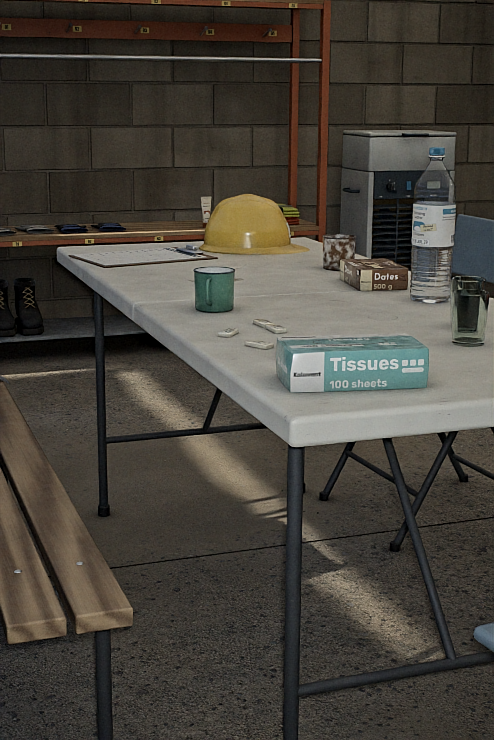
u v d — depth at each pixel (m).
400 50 5.710
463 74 5.857
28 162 5.229
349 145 5.540
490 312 2.299
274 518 3.220
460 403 1.642
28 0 4.947
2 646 2.474
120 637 2.518
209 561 2.925
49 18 5.114
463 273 3.258
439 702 2.261
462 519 3.222
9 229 4.971
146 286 2.569
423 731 2.158
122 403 4.376
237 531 3.123
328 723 2.183
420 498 2.992
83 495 3.390
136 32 5.132
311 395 1.669
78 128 5.270
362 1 5.592
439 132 5.440
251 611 2.647
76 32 5.068
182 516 3.230
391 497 3.391
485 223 3.200
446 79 5.831
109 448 3.831
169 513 3.252
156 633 2.538
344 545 3.033
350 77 5.655
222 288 2.264
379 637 2.527
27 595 1.685
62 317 5.448
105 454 3.187
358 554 2.975
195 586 2.778
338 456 3.765
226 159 5.540
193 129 5.451
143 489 3.444
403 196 5.447
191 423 4.122
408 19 5.689
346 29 5.591
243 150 5.558
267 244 3.085
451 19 5.764
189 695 2.280
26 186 5.250
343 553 2.981
